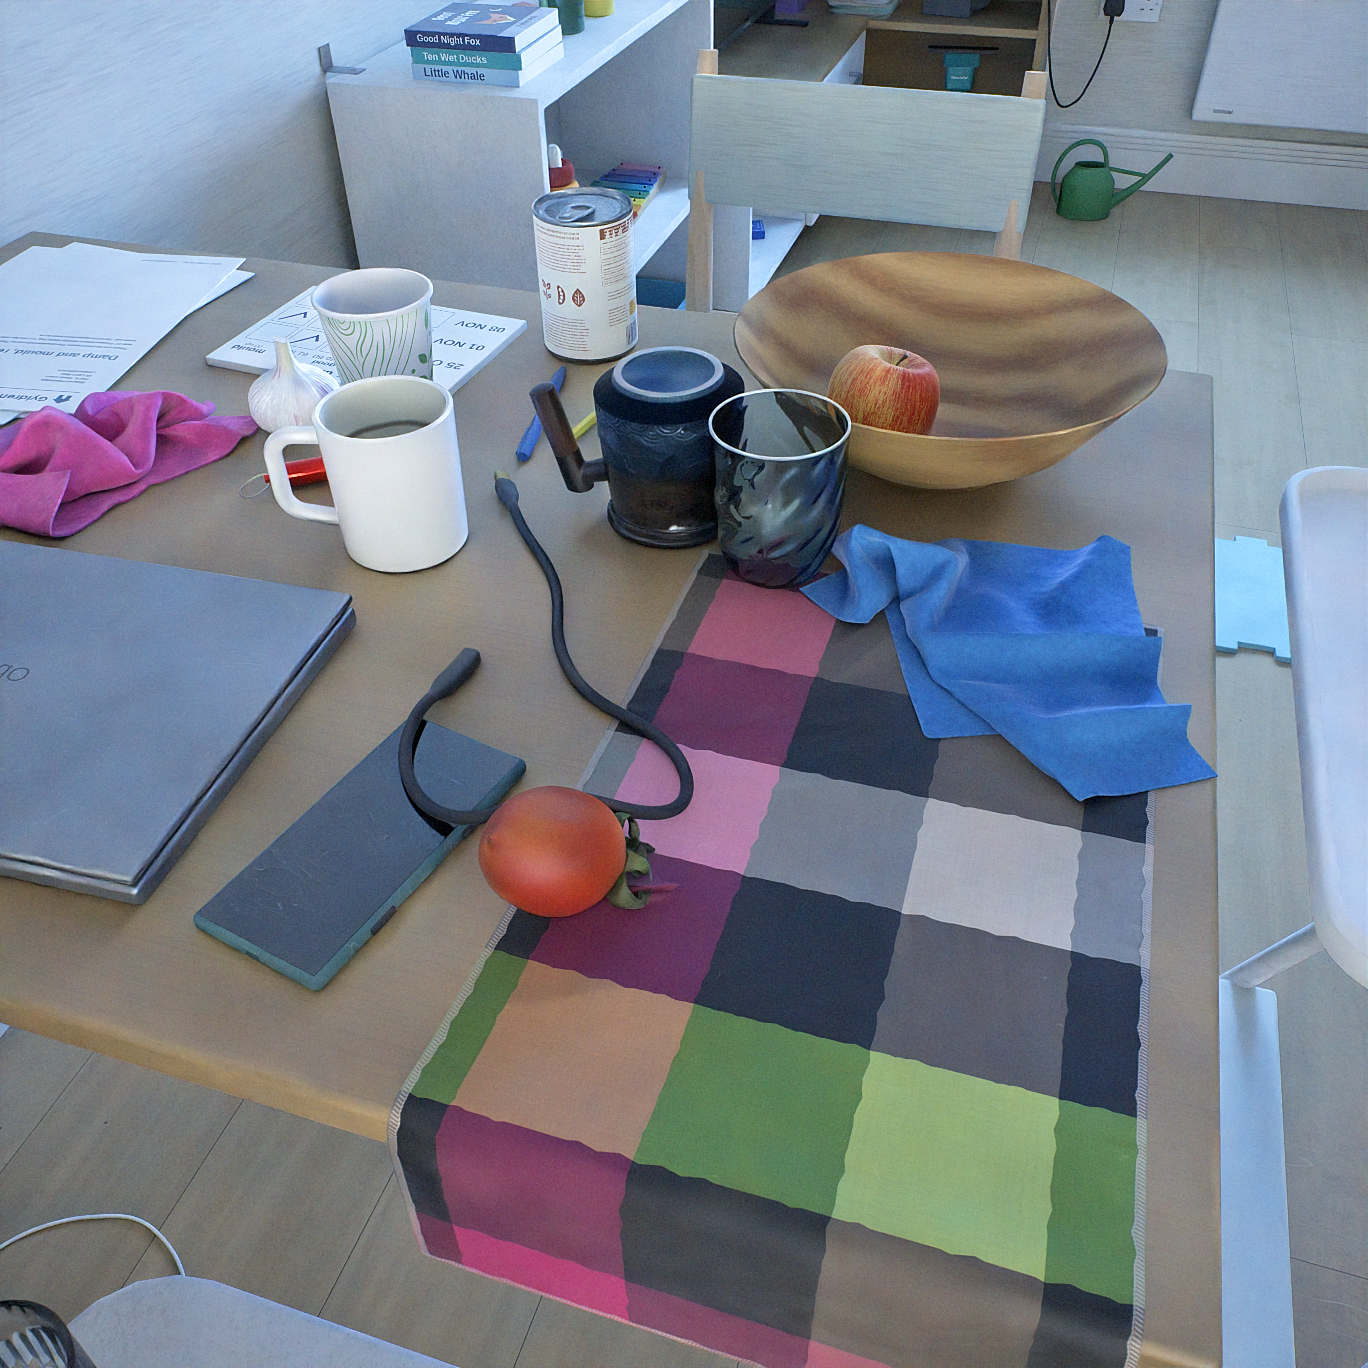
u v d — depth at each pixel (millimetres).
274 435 738
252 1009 525
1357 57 2960
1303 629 671
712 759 636
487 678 688
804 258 3025
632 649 706
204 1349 695
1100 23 3153
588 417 899
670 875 577
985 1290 431
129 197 1349
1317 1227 1194
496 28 1557
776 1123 481
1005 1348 436
